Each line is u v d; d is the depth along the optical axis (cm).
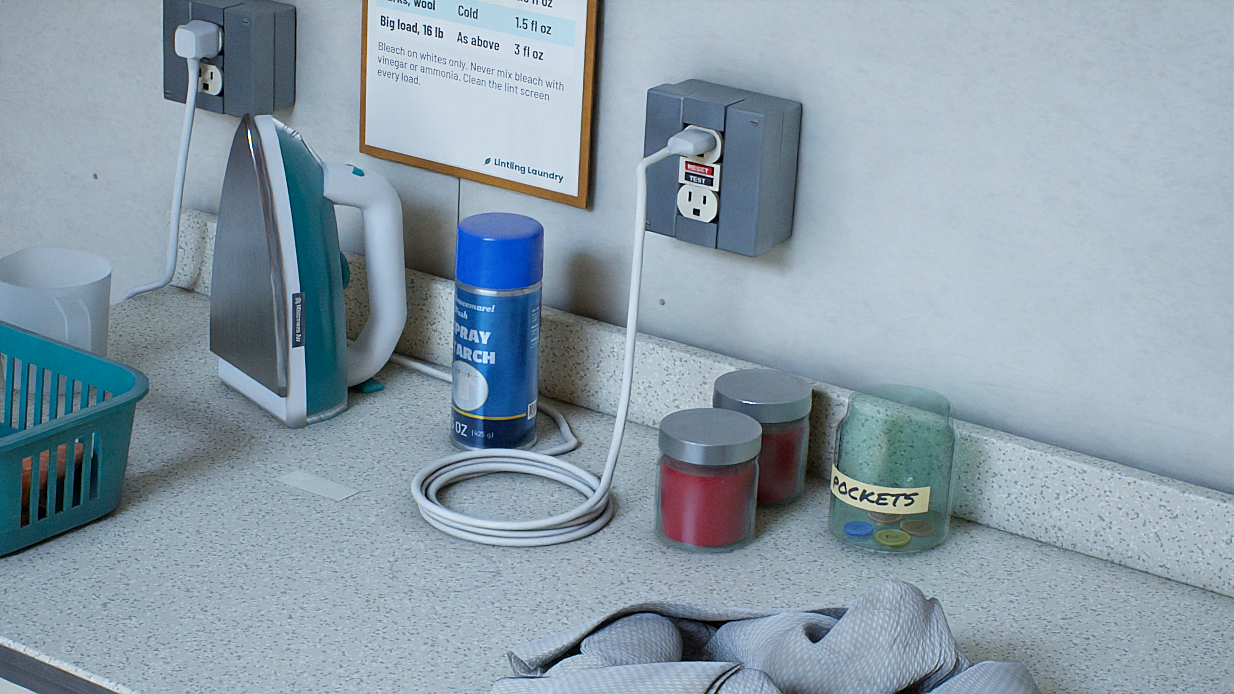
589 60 215.3
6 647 182.6
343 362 220.1
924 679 168.3
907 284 206.9
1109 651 187.4
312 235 215.1
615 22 214.4
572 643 174.6
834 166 207.3
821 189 208.6
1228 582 195.3
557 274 225.8
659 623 176.1
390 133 229.2
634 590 193.7
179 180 236.1
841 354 212.4
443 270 232.7
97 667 179.6
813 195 209.2
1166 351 196.2
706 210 208.2
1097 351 199.5
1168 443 198.5
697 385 216.9
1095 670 184.7
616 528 203.2
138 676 178.7
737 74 209.5
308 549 197.8
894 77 201.8
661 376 218.7
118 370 201.9
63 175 255.8
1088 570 199.3
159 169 248.3
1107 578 198.1
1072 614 192.5
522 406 214.0
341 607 189.4
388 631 186.3
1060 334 200.8
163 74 236.4
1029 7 193.6
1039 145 196.8
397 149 229.3
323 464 211.9
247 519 202.0
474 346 211.4
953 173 201.6
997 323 203.5
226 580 192.5
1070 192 196.5
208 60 232.6
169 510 202.9
